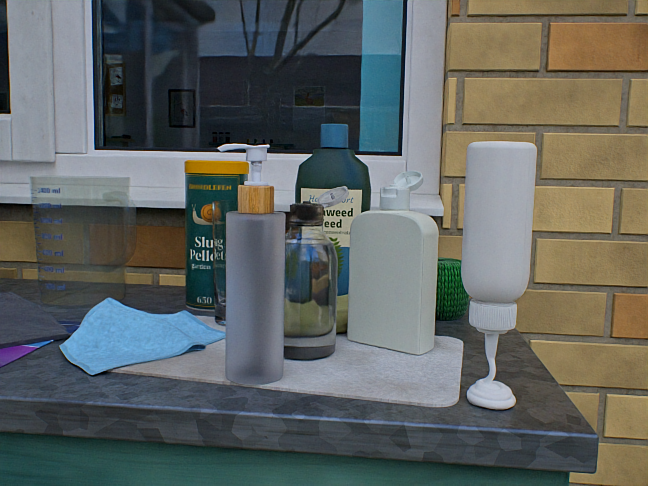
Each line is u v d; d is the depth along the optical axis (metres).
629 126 0.858
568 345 0.898
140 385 0.516
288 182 0.966
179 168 0.983
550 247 0.885
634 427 0.900
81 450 0.506
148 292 0.891
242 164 0.780
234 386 0.518
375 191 0.953
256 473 0.491
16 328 0.659
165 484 0.501
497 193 0.454
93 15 0.991
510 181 0.452
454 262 0.763
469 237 0.472
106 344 0.594
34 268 0.979
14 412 0.485
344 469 0.483
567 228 0.880
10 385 0.509
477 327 0.481
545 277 0.891
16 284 0.928
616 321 0.887
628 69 0.848
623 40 0.844
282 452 0.487
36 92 0.978
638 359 0.889
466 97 0.876
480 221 0.463
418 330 0.602
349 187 0.778
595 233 0.880
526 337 0.907
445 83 0.912
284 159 0.963
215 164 0.760
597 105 0.858
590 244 0.879
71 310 0.772
